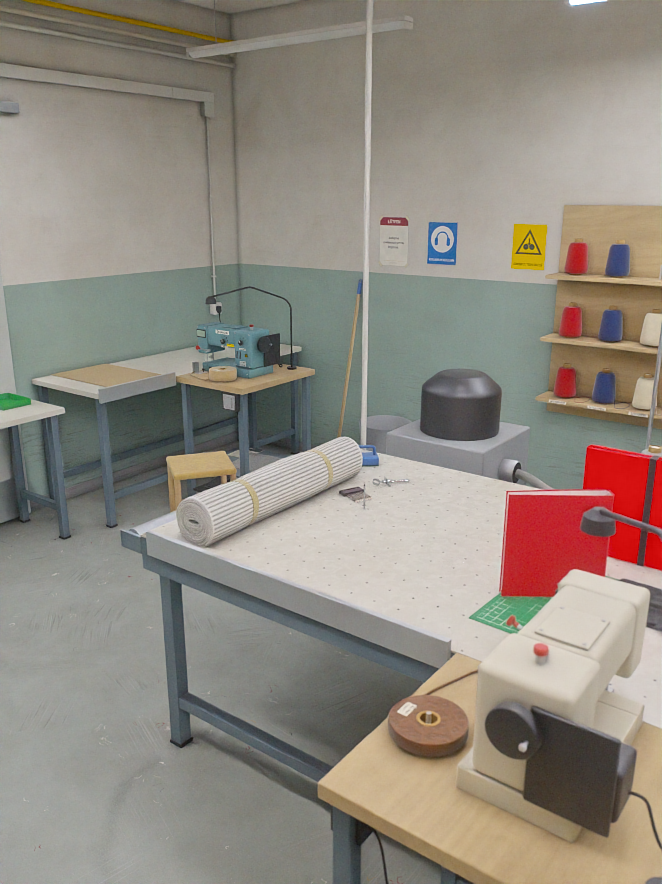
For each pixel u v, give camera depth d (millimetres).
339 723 2856
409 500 2782
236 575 2242
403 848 2309
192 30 5097
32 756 2687
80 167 4624
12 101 4222
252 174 5549
